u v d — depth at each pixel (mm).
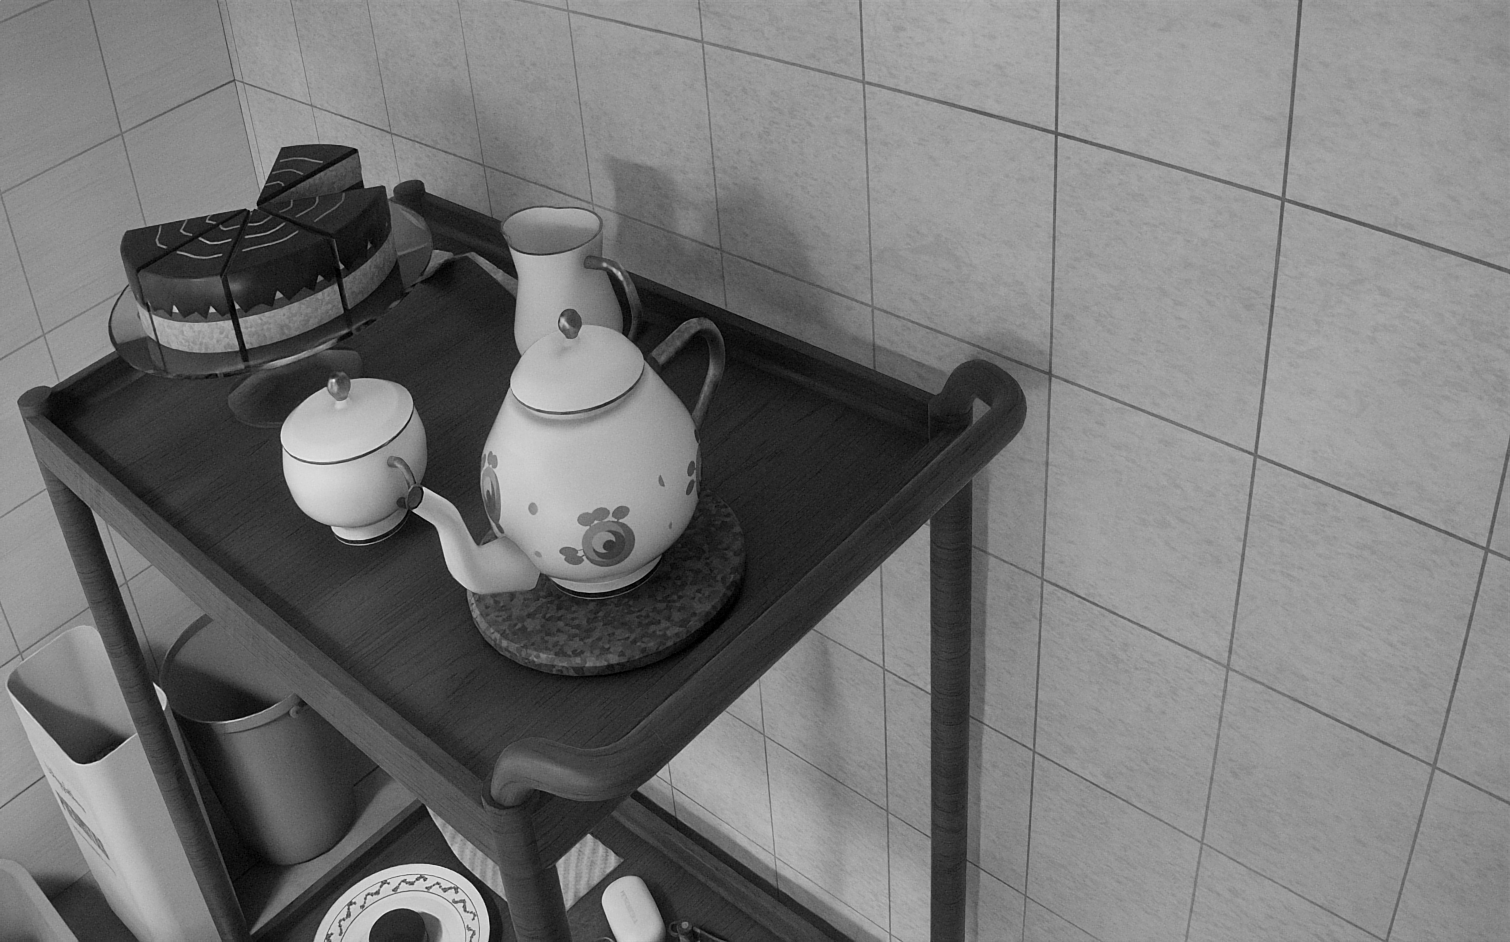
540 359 797
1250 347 816
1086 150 838
